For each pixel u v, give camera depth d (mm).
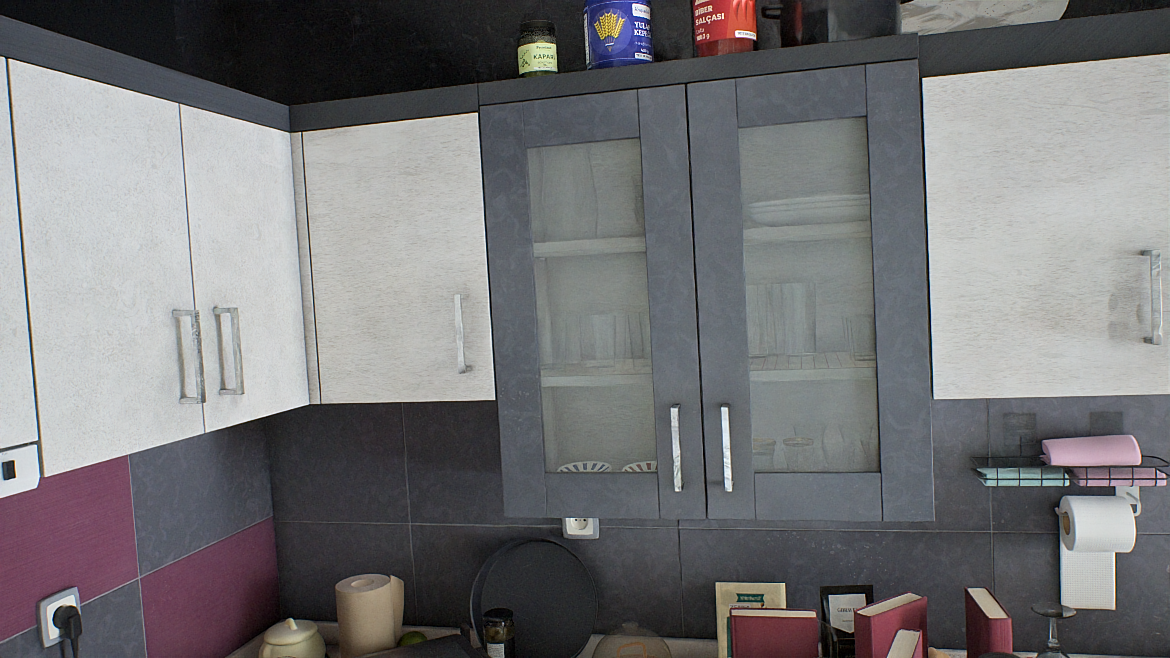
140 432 1212
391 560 1975
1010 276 1329
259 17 1974
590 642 1852
